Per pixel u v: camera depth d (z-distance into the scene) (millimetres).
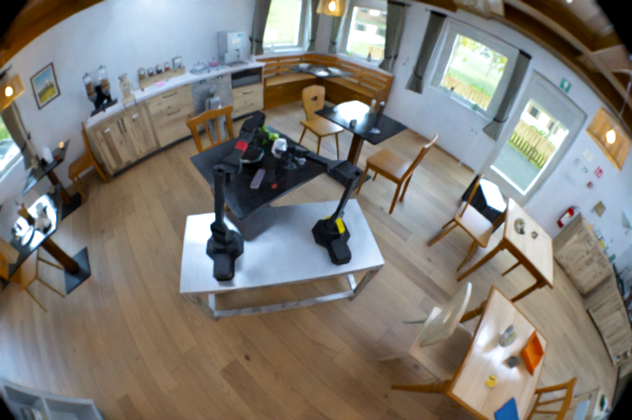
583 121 1119
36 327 724
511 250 1221
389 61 3049
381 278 1740
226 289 944
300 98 3906
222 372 1146
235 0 2037
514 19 1055
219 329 1337
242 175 1251
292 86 3569
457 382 613
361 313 1535
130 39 1469
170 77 2193
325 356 1310
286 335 1381
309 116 2377
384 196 2384
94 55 1213
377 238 2001
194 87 2250
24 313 700
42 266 1149
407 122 3563
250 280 986
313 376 1211
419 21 2243
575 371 797
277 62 3392
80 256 1389
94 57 1232
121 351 1031
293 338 1373
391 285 1704
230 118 1690
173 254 1648
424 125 3264
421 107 3199
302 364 1260
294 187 1234
